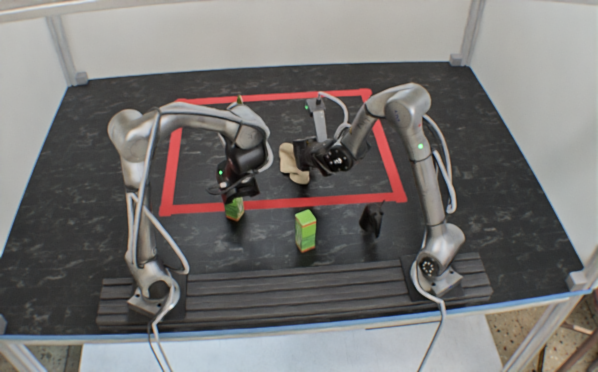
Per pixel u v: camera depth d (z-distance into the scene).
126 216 1.352
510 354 1.991
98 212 1.361
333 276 1.173
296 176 1.446
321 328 1.173
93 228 1.320
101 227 1.323
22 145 1.418
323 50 1.863
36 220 1.336
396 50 1.888
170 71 1.863
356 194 1.417
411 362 1.741
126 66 1.825
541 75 1.392
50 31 1.639
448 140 1.589
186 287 1.141
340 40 1.838
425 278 1.133
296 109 1.696
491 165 1.507
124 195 1.409
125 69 1.833
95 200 1.394
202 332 1.113
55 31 1.651
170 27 1.733
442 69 1.892
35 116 1.518
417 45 1.878
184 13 1.701
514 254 1.263
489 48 1.726
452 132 1.618
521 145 1.556
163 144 1.566
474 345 1.782
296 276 1.181
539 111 1.425
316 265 1.244
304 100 1.733
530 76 1.458
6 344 1.129
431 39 1.863
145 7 1.666
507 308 1.204
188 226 1.330
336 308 1.112
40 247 1.269
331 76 1.842
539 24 1.368
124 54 1.788
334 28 1.800
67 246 1.274
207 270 1.230
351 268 1.189
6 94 1.318
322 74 1.851
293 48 1.846
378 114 0.986
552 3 1.281
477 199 1.404
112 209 1.370
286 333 1.168
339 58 1.894
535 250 1.271
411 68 1.891
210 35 1.774
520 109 1.543
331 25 1.790
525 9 1.437
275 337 1.817
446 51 1.906
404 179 1.461
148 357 1.746
